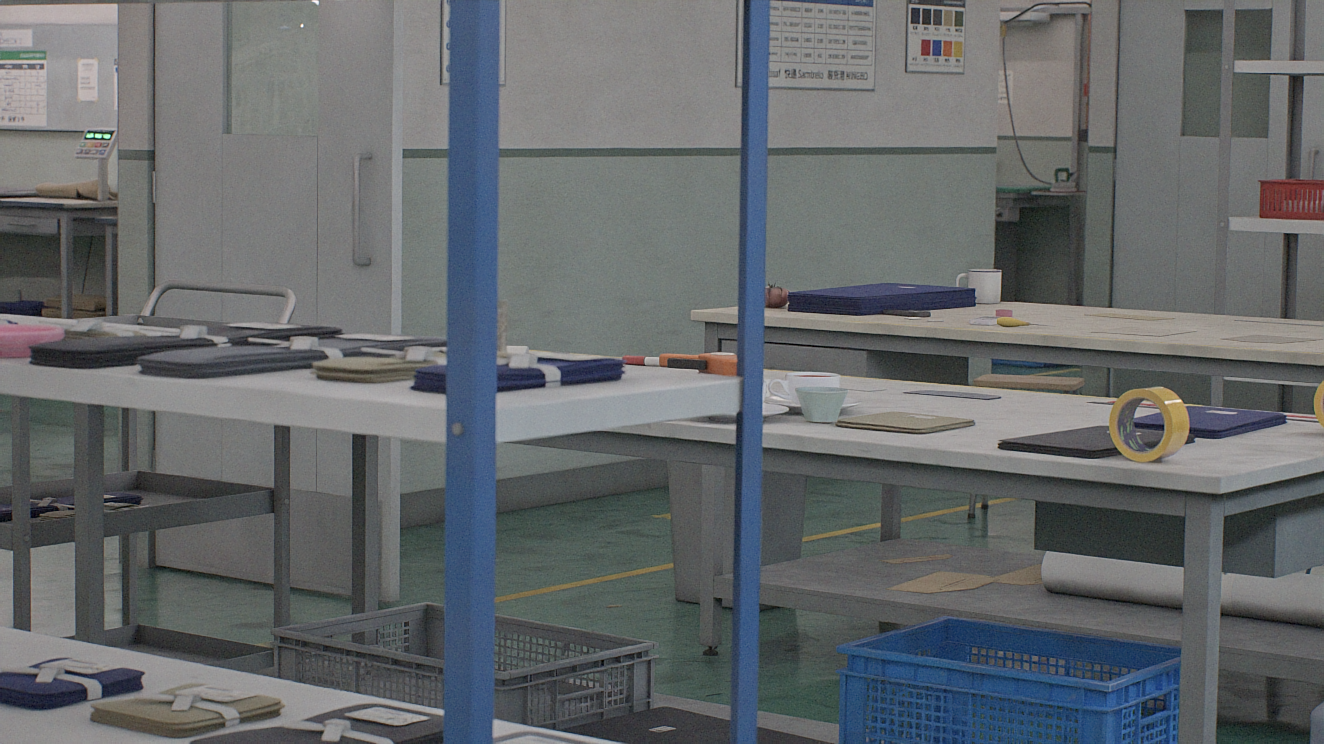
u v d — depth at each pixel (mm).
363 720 3249
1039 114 17548
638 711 5280
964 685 4470
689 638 7213
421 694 5419
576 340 9654
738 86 10285
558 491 9623
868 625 7432
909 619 6619
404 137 8902
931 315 6870
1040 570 7112
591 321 9712
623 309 9848
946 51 11395
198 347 3207
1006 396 4938
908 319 6723
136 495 6062
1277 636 6257
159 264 8082
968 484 4161
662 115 9949
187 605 7574
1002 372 14717
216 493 6137
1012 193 16820
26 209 13681
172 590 7802
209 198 7940
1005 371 14777
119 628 6275
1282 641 6198
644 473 9998
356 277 7616
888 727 4556
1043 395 4965
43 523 5506
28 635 3826
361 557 5967
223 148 7894
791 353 6776
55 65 14642
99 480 5360
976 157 11647
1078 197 17367
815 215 10746
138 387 3003
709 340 6920
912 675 4510
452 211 2709
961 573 7045
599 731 5039
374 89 7532
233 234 7891
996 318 6664
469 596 2728
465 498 2723
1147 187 12490
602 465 9805
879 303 6879
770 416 4486
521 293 9407
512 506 9436
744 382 3063
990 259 11791
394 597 7633
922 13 11234
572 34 9525
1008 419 4569
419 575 8115
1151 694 4433
